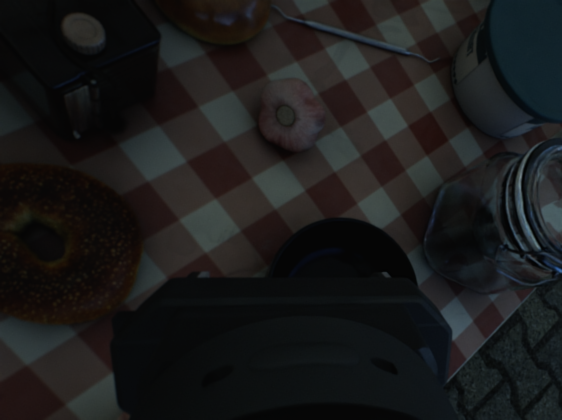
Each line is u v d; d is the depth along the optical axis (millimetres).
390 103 494
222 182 401
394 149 491
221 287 184
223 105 409
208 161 398
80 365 339
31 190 317
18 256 308
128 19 306
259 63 429
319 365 105
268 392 95
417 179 501
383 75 494
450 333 207
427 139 513
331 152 455
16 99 337
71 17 281
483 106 514
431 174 511
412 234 491
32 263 312
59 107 303
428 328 202
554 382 1555
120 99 311
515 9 479
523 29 482
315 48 458
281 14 444
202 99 401
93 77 296
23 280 306
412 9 522
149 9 387
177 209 382
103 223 331
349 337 122
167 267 374
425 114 515
